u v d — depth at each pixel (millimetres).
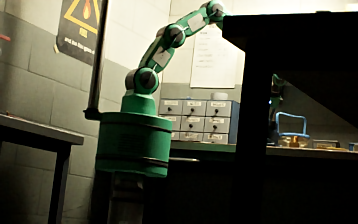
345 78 1429
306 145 3979
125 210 3292
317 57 1186
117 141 3259
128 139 3249
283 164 3573
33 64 3513
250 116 1216
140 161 3239
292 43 1208
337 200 4000
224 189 4317
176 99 4345
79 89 3858
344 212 3971
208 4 3644
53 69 3652
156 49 3483
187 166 4389
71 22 3770
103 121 3343
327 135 4091
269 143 3585
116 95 4178
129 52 4290
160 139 3304
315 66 1185
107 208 4130
